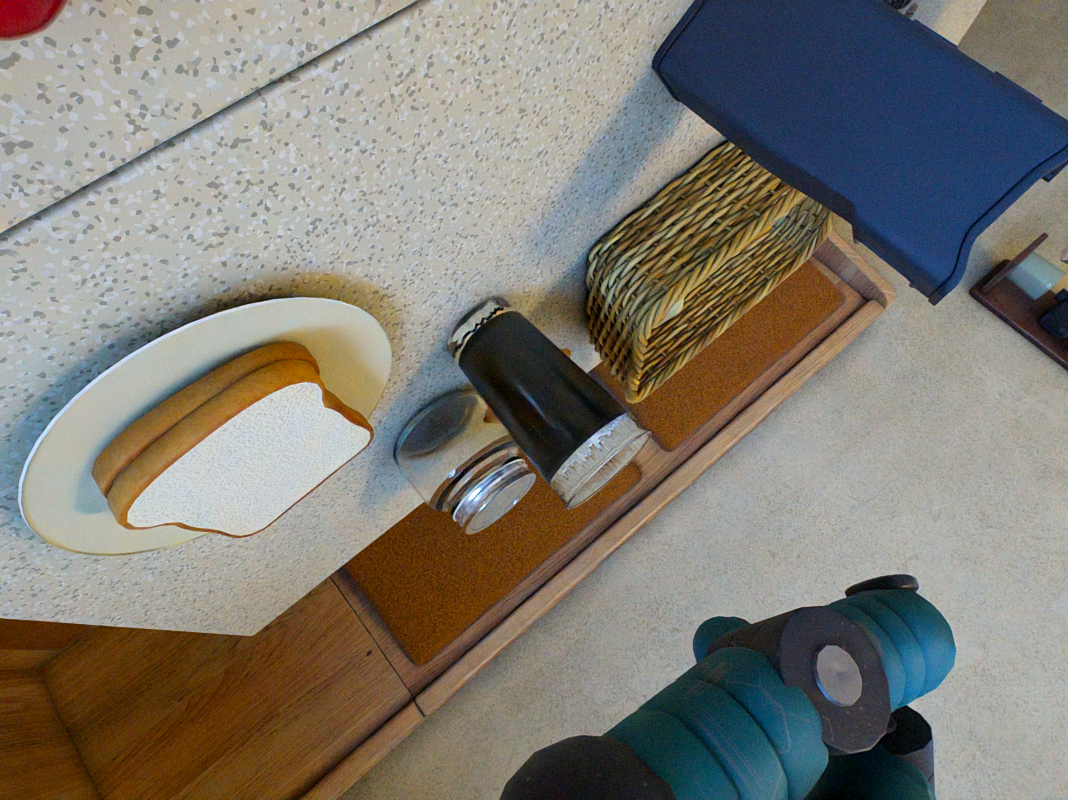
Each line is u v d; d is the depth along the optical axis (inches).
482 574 42.29
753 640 3.20
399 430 19.74
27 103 7.02
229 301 11.12
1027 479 47.89
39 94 7.03
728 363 47.85
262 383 11.12
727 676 2.90
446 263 14.74
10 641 34.26
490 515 20.29
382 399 17.51
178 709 40.36
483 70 11.13
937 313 53.42
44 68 6.89
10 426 9.98
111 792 38.67
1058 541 46.11
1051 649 43.37
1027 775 40.57
